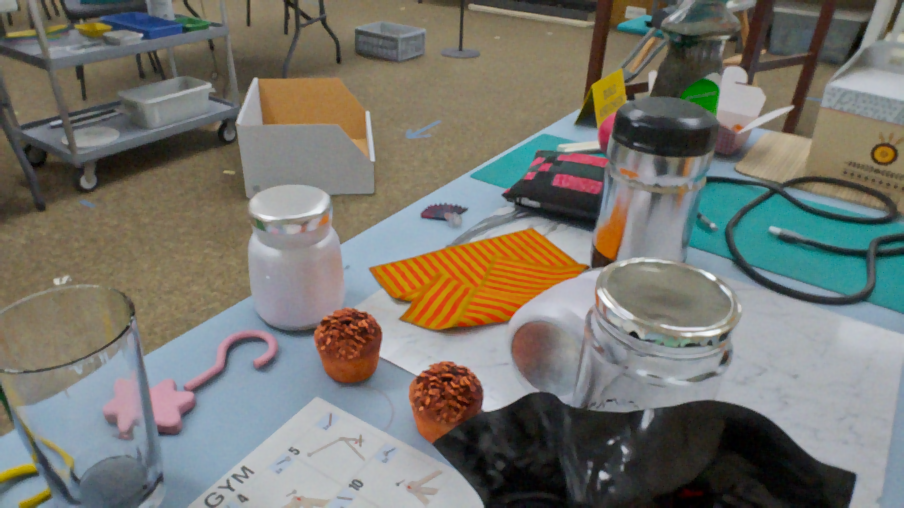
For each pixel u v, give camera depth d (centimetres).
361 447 49.5
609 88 114.3
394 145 302.6
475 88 384.1
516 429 41.4
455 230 79.6
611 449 36.6
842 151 93.1
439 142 307.3
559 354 50.3
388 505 45.1
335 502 45.2
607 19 156.6
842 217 83.5
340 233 229.1
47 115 325.5
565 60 445.7
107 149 249.4
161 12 282.6
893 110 86.6
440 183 267.5
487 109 351.2
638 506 35.8
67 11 328.0
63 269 204.8
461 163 286.1
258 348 59.4
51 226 228.4
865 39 288.9
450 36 500.6
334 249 59.9
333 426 51.3
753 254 76.0
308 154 244.7
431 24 536.9
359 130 305.0
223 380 55.6
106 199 247.5
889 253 76.0
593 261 71.0
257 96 284.1
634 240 65.4
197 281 200.8
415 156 291.8
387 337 61.0
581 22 536.6
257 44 463.3
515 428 41.4
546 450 41.7
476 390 49.4
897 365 59.3
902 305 67.6
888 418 53.5
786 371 58.2
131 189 255.5
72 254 212.7
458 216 80.3
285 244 56.9
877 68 92.1
